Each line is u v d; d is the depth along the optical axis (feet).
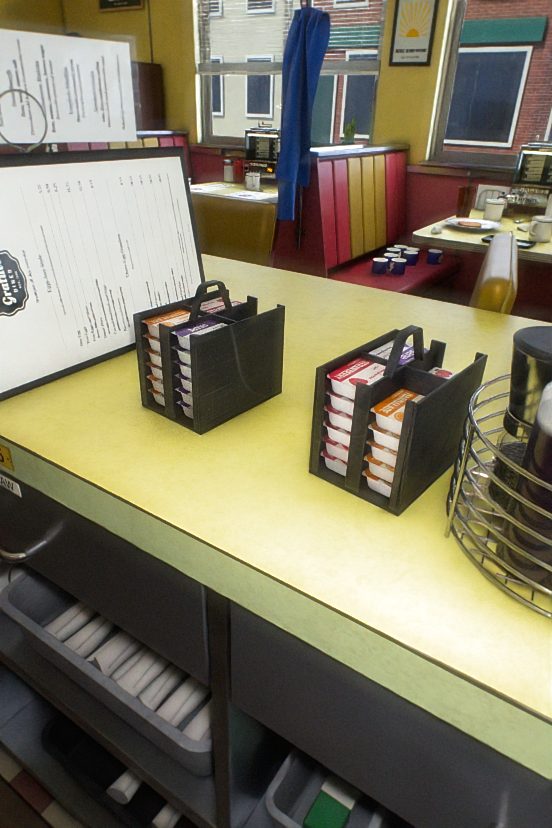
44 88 2.054
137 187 2.204
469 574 1.244
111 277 2.166
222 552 1.289
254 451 1.662
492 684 1.006
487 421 1.866
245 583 1.286
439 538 1.346
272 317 1.812
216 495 1.469
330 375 1.431
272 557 1.273
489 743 1.050
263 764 2.117
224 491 1.485
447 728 1.156
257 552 1.286
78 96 2.147
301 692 1.406
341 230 9.101
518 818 1.145
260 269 3.522
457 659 1.050
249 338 1.756
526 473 1.061
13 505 1.944
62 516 1.764
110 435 1.717
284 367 2.205
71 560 1.858
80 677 2.531
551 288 10.299
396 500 1.395
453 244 7.626
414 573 1.242
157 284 2.357
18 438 1.687
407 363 1.485
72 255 2.017
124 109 2.289
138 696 2.505
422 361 1.546
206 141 13.410
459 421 1.529
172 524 1.364
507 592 1.174
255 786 2.115
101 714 2.510
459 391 1.440
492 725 1.027
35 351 1.954
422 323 2.712
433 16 9.588
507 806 1.149
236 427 1.783
